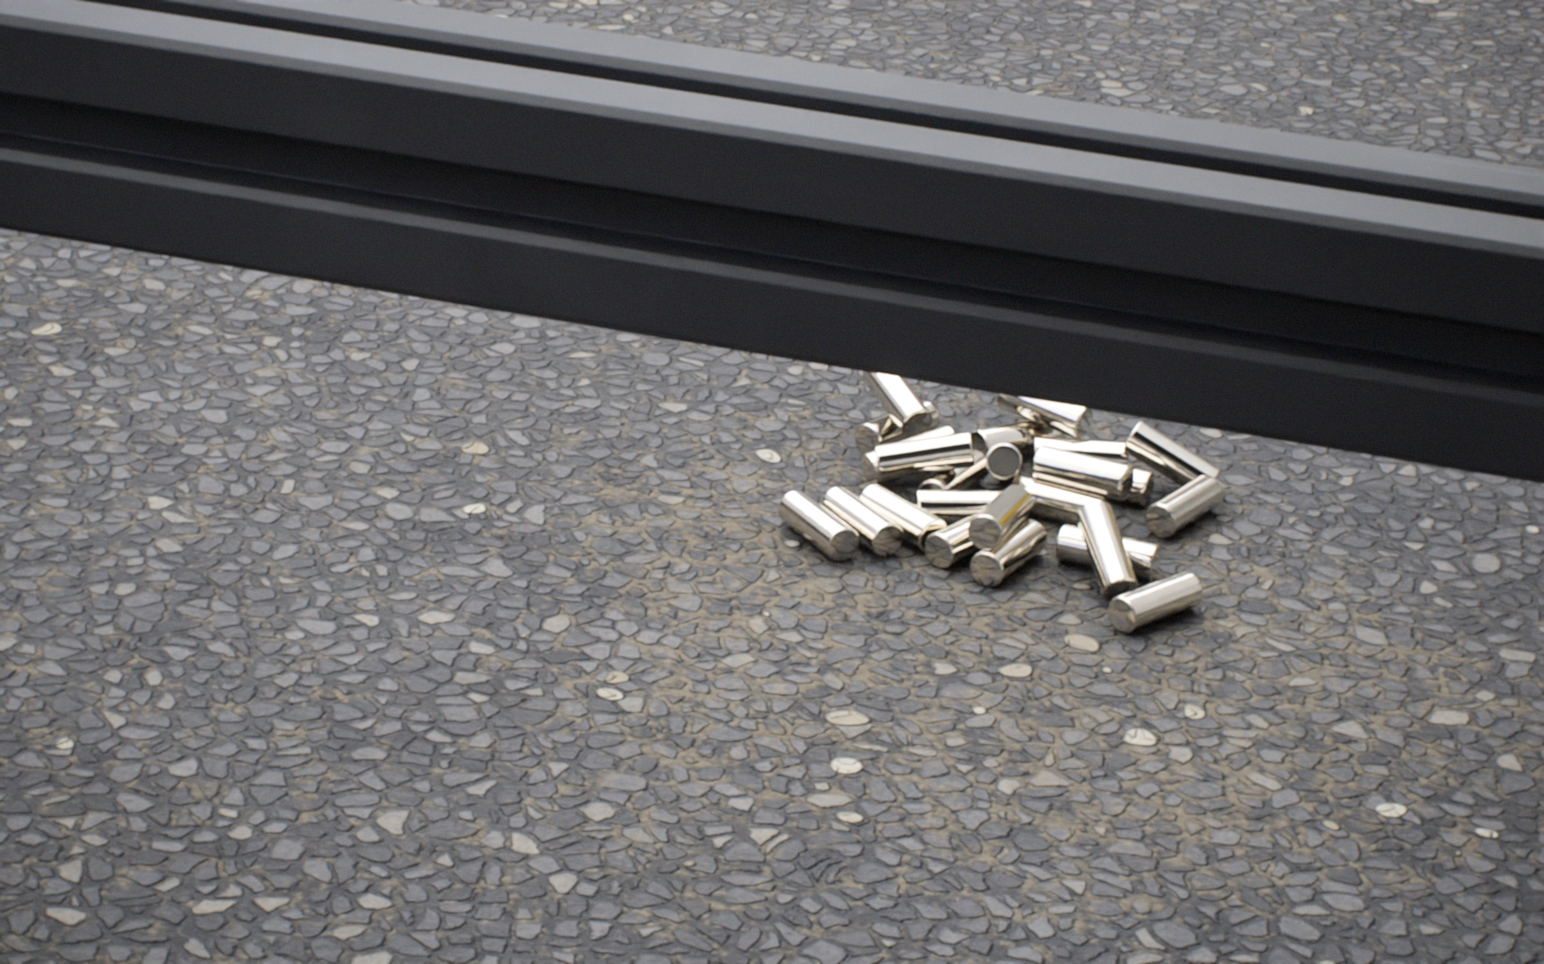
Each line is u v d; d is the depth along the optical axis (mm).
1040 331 651
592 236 672
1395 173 652
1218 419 649
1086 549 1013
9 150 694
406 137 670
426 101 666
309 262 684
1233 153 658
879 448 1044
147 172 688
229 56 674
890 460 1041
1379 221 630
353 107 670
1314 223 631
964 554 1012
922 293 657
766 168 654
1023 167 643
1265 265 636
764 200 656
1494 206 648
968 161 645
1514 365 641
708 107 661
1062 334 650
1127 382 651
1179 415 650
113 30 679
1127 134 662
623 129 658
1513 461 637
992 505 1007
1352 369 640
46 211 695
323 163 686
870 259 665
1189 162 660
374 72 668
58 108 697
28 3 690
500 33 690
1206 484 1048
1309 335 648
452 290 679
